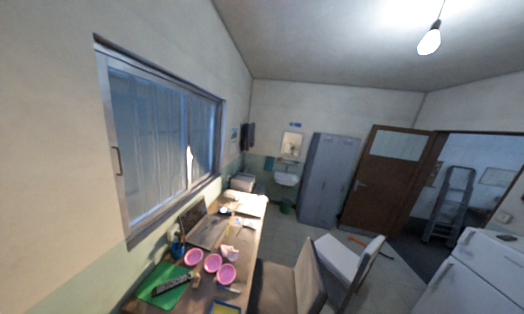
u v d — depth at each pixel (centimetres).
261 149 284.8
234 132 204.2
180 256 94.5
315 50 142.6
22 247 35.8
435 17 86.4
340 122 243.4
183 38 79.2
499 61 116.7
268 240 207.8
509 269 84.4
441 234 253.0
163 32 66.2
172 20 69.8
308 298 85.6
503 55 108.9
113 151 60.0
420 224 256.4
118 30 48.8
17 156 33.0
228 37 133.5
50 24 34.3
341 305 125.6
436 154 195.4
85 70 42.5
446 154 222.8
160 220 90.7
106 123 55.7
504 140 203.0
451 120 172.4
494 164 212.5
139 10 54.2
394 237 236.4
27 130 33.9
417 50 120.1
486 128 140.6
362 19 96.7
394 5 82.9
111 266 60.4
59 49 36.6
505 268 86.0
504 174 212.4
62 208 42.5
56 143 39.2
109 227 57.3
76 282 48.7
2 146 30.8
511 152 204.6
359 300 144.4
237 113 202.9
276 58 170.4
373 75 180.5
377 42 117.8
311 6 92.0
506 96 130.1
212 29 105.4
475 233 102.1
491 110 138.9
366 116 233.2
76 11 38.2
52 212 40.5
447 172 226.6
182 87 94.4
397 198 217.6
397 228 231.7
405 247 227.2
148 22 58.5
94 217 51.5
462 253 107.0
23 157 33.9
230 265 92.3
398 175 209.8
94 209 51.1
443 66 137.6
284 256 185.0
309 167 243.8
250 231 127.7
